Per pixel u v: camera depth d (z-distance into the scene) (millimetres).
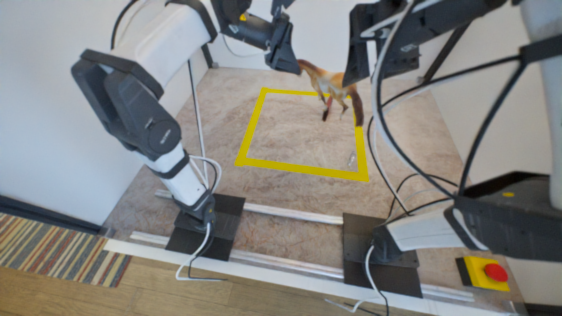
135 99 229
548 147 471
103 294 1199
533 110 512
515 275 506
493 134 612
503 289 452
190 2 275
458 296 473
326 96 953
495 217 193
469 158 201
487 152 625
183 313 1137
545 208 167
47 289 1221
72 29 479
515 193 201
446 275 515
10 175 406
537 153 491
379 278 493
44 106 445
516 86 561
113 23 573
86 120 534
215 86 1022
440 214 283
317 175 699
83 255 1325
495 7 182
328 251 555
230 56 1068
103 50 555
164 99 812
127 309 1154
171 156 326
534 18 144
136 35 256
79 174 533
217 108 921
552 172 166
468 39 761
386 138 228
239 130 836
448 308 478
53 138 468
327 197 650
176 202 462
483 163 634
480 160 646
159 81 266
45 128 452
